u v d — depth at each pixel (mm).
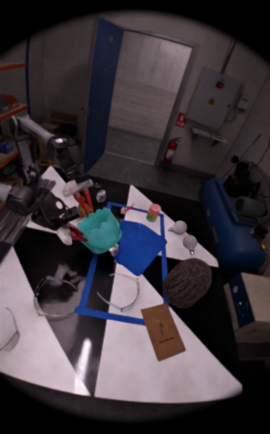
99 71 2062
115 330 663
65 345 589
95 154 3082
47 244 865
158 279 861
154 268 900
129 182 3077
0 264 731
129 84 4084
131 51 3606
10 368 491
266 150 2232
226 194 2206
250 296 1246
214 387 567
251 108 2785
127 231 1037
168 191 3139
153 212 1080
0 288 668
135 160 3719
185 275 676
